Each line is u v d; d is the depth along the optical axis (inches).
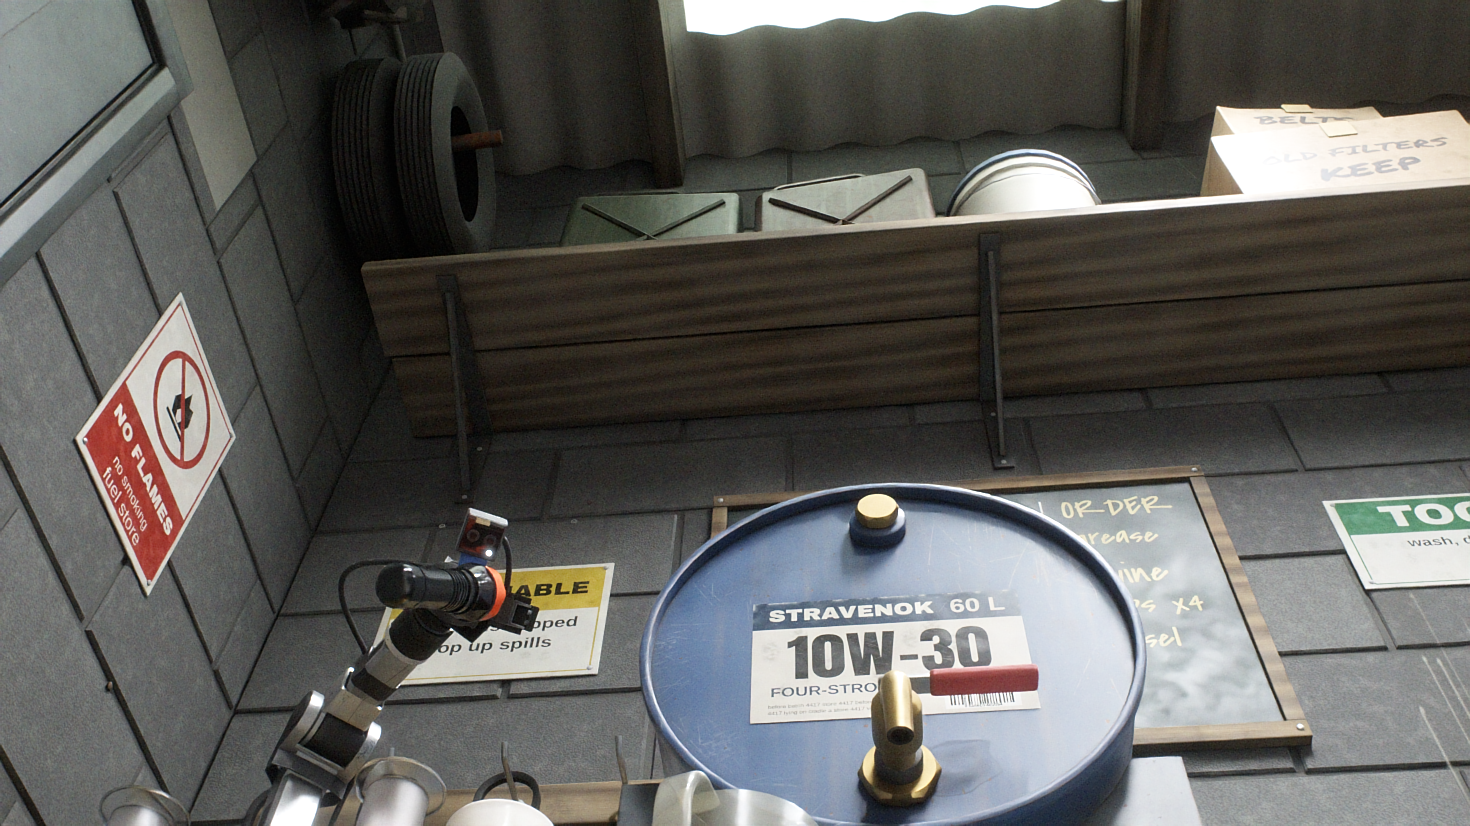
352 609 83.14
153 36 72.18
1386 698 69.81
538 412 96.11
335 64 99.59
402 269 90.04
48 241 61.86
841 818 37.03
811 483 89.16
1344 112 100.96
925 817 36.80
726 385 94.60
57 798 59.68
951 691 37.42
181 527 71.91
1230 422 90.33
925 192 99.49
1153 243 88.08
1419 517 80.65
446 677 77.20
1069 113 132.22
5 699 56.52
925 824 36.02
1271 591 76.95
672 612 44.44
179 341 73.05
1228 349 92.34
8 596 57.16
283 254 87.87
